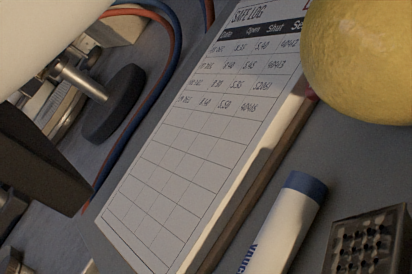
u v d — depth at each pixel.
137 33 0.963
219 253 0.265
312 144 0.260
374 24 0.169
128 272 0.338
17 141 0.055
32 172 0.056
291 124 0.277
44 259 0.673
